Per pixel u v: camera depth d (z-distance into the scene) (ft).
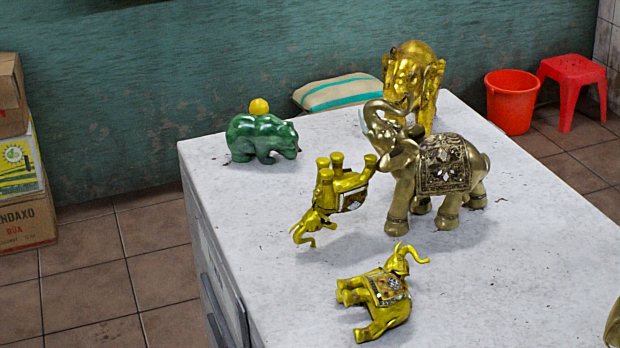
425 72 3.855
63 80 8.295
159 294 7.479
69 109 8.482
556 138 10.025
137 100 8.742
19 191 7.853
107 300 7.412
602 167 9.294
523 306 2.982
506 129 10.073
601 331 2.818
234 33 8.787
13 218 7.965
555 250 3.300
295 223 3.589
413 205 3.371
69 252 8.165
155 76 8.683
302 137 4.363
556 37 10.532
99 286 7.615
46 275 7.802
